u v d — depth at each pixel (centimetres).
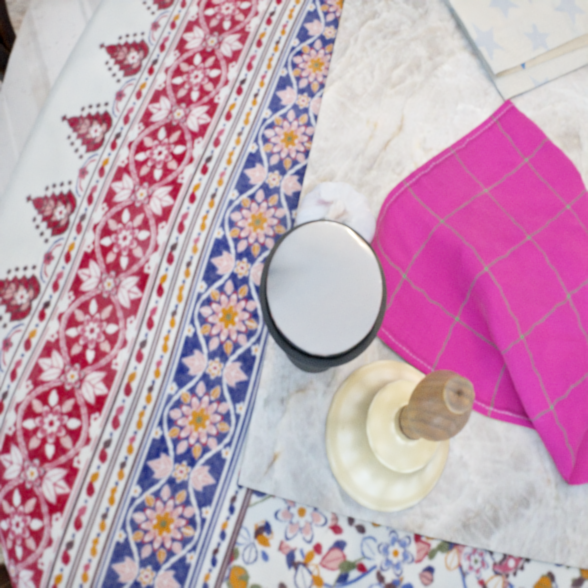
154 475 36.6
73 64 43.7
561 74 45.5
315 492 36.8
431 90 44.4
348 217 36.6
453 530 36.6
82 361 37.6
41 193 40.9
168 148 42.3
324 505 36.6
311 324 29.1
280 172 42.3
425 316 39.9
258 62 44.5
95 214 40.8
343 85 44.1
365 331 29.2
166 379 38.2
